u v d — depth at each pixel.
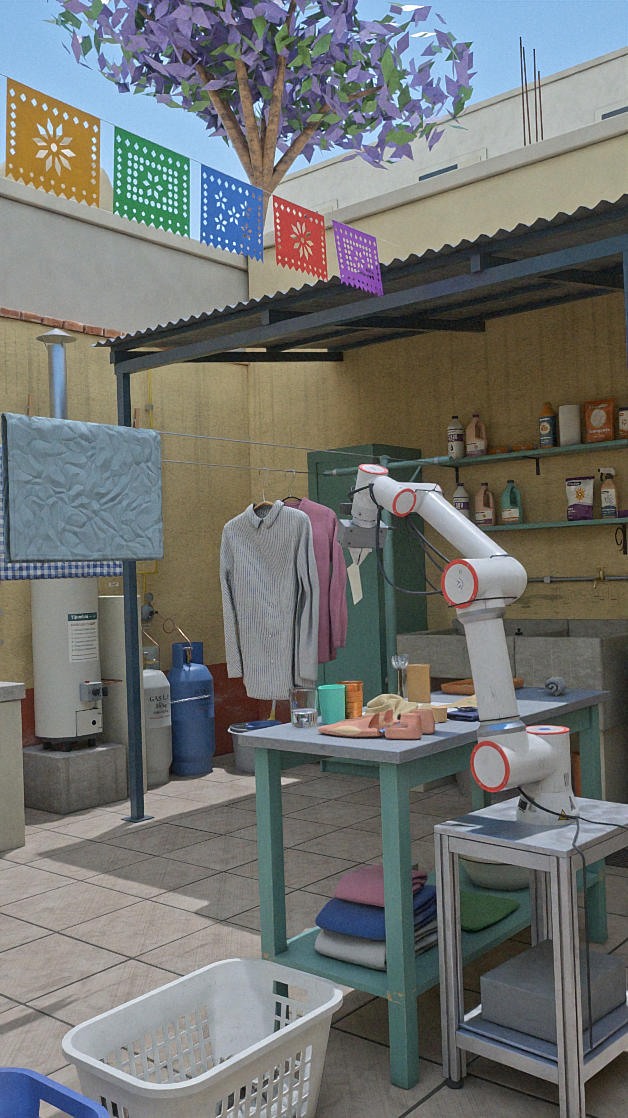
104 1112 1.757
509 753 2.223
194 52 9.893
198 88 10.790
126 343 4.967
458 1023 2.313
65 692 5.253
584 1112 2.106
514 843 2.176
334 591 3.734
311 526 3.806
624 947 3.111
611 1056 2.204
